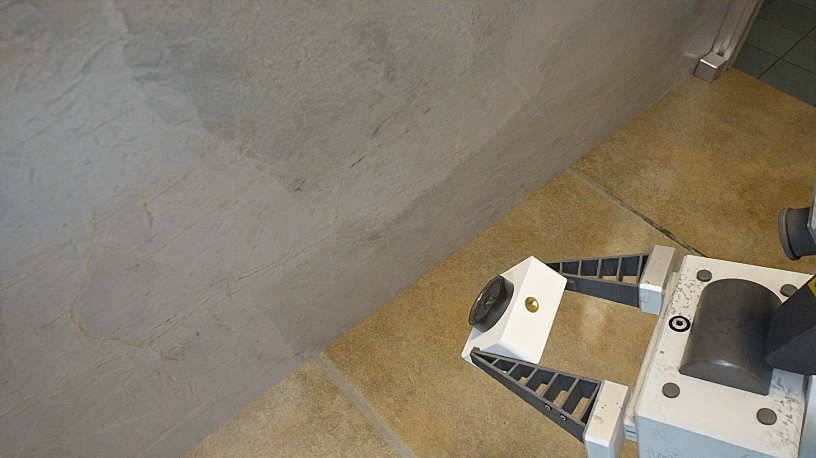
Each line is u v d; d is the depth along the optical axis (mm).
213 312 451
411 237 592
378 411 563
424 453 538
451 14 438
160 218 364
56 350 369
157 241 373
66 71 277
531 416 560
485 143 584
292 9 342
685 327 250
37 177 297
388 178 505
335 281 543
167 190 356
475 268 666
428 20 425
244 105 358
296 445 543
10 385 360
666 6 685
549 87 606
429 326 620
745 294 238
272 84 363
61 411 402
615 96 736
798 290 223
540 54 557
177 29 302
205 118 344
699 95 857
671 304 260
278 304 503
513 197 704
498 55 511
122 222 347
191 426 521
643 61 732
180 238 385
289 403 568
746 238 694
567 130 698
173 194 360
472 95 519
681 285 266
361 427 553
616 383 251
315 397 571
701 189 742
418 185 545
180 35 305
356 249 536
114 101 301
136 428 469
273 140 390
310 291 525
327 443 544
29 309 338
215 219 396
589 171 761
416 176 533
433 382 581
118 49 287
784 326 219
